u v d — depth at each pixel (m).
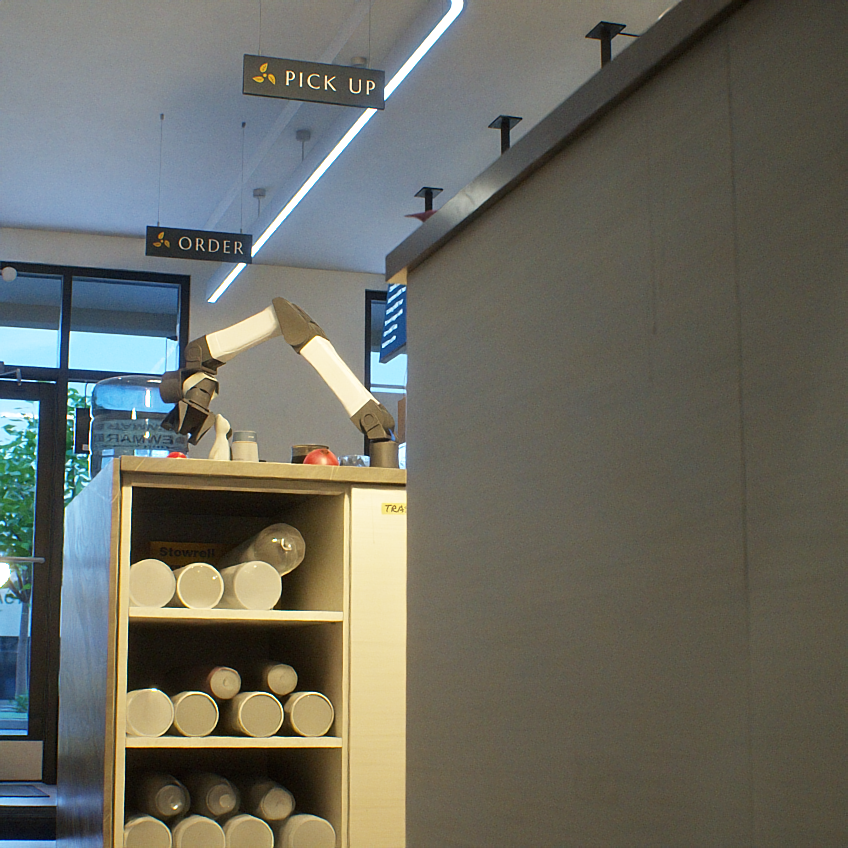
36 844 4.869
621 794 1.134
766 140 0.989
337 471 3.256
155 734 3.144
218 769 3.784
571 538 1.243
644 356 1.138
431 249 1.591
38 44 6.187
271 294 9.027
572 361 1.260
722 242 1.037
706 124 1.065
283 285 9.057
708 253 1.054
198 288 8.902
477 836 1.401
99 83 6.594
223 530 3.877
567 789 1.224
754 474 0.983
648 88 1.153
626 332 1.168
